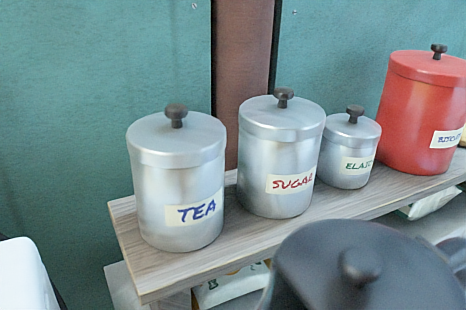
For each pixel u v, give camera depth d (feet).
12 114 1.264
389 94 1.668
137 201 1.208
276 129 1.200
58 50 1.241
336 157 1.527
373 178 1.675
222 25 1.468
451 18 2.115
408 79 1.552
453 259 0.820
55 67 1.262
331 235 0.798
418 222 1.965
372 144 1.482
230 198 1.510
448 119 1.547
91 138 1.442
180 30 1.407
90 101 1.373
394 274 0.698
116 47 1.327
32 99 1.274
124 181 1.601
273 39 1.679
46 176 1.427
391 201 1.526
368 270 0.628
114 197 1.616
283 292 0.981
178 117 1.108
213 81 1.620
